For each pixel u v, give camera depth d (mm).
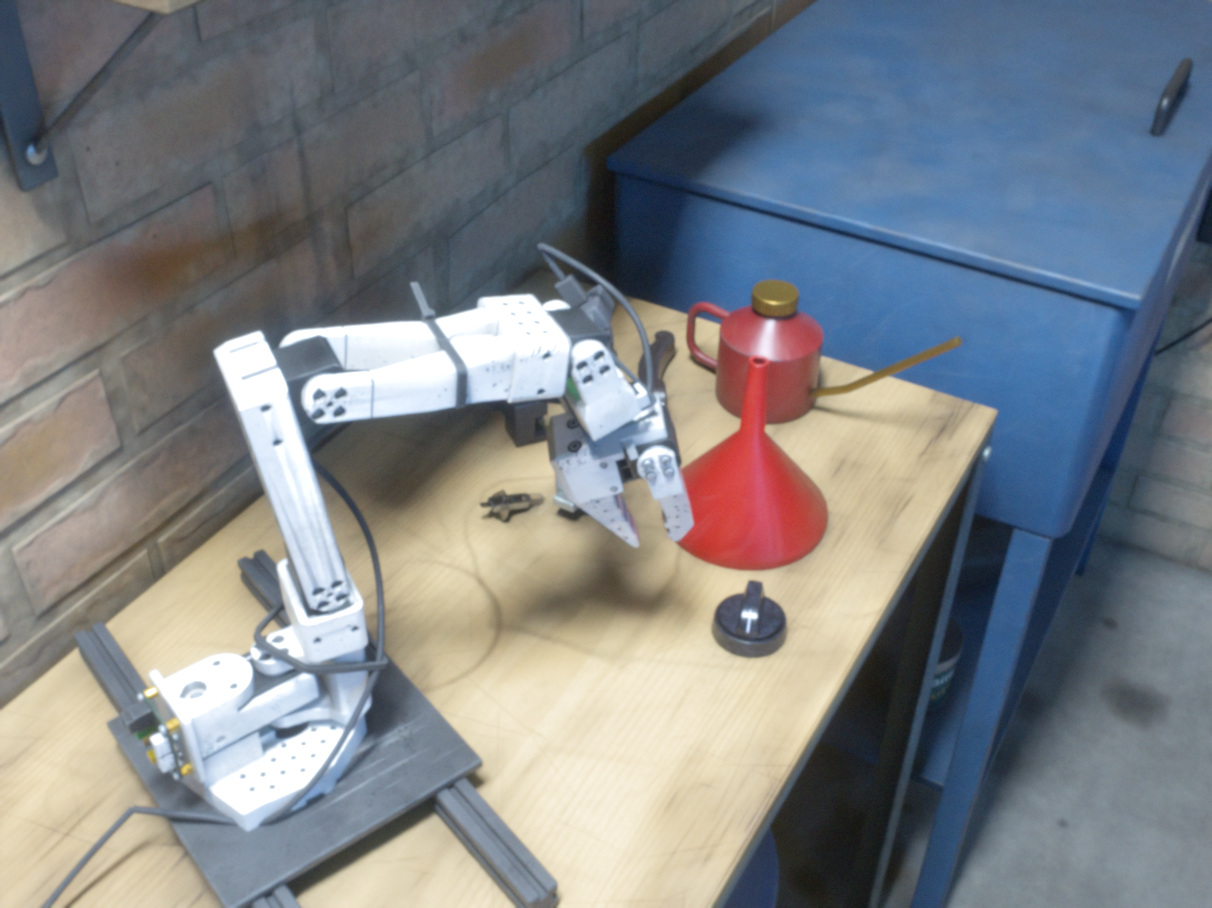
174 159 802
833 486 986
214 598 886
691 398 1074
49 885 708
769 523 907
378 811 717
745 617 839
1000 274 1081
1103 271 1053
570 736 795
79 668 834
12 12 660
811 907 1605
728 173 1185
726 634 846
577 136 1242
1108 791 1745
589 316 746
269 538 934
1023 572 1231
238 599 885
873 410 1063
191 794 724
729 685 828
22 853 724
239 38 820
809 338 1022
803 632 866
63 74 711
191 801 720
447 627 867
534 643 856
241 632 861
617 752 786
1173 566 2096
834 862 1656
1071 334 1074
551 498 972
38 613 823
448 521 951
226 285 882
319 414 609
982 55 1421
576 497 735
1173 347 1912
